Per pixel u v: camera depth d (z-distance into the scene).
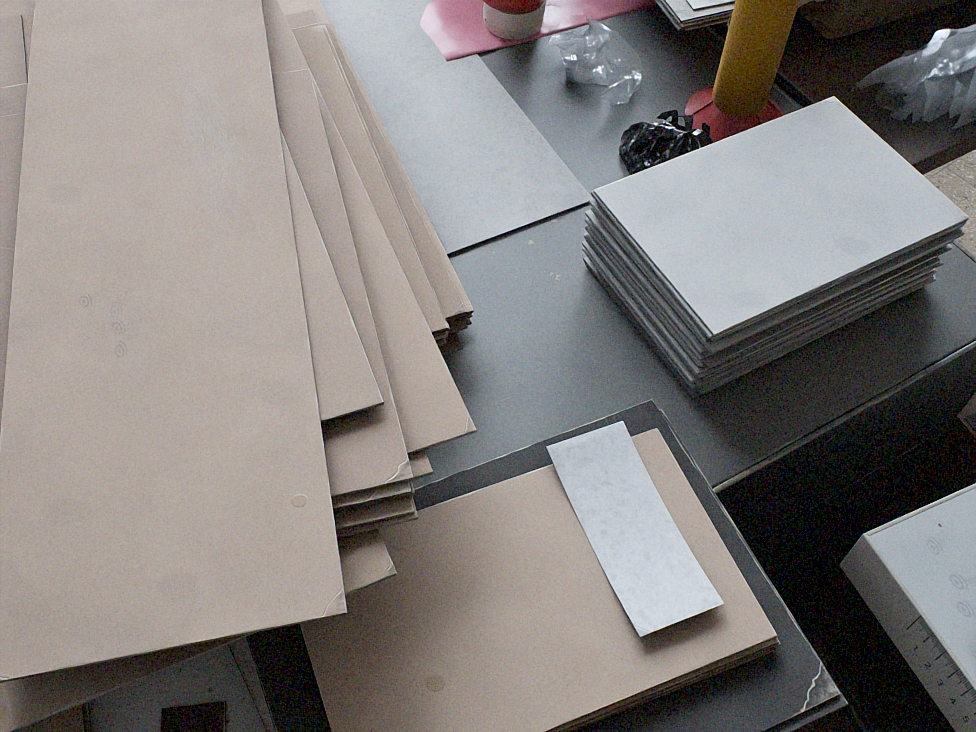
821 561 0.870
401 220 0.594
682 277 0.546
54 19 0.611
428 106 0.721
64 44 0.596
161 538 0.411
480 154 0.693
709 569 0.484
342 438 0.449
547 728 0.439
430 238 0.605
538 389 0.581
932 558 0.522
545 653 0.459
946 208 0.580
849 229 0.569
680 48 0.768
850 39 0.777
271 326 0.475
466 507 0.502
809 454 0.585
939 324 0.613
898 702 0.564
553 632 0.465
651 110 0.725
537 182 0.678
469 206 0.663
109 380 0.456
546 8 0.795
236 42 0.600
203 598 0.396
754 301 0.537
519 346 0.599
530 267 0.636
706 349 0.541
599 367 0.591
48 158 0.539
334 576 0.402
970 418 0.903
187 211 0.518
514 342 0.600
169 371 0.459
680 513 0.502
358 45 0.760
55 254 0.500
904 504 0.987
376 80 0.737
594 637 0.464
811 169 0.597
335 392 0.456
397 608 0.471
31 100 0.567
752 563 0.497
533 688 0.450
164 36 0.602
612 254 0.593
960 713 0.500
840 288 0.556
